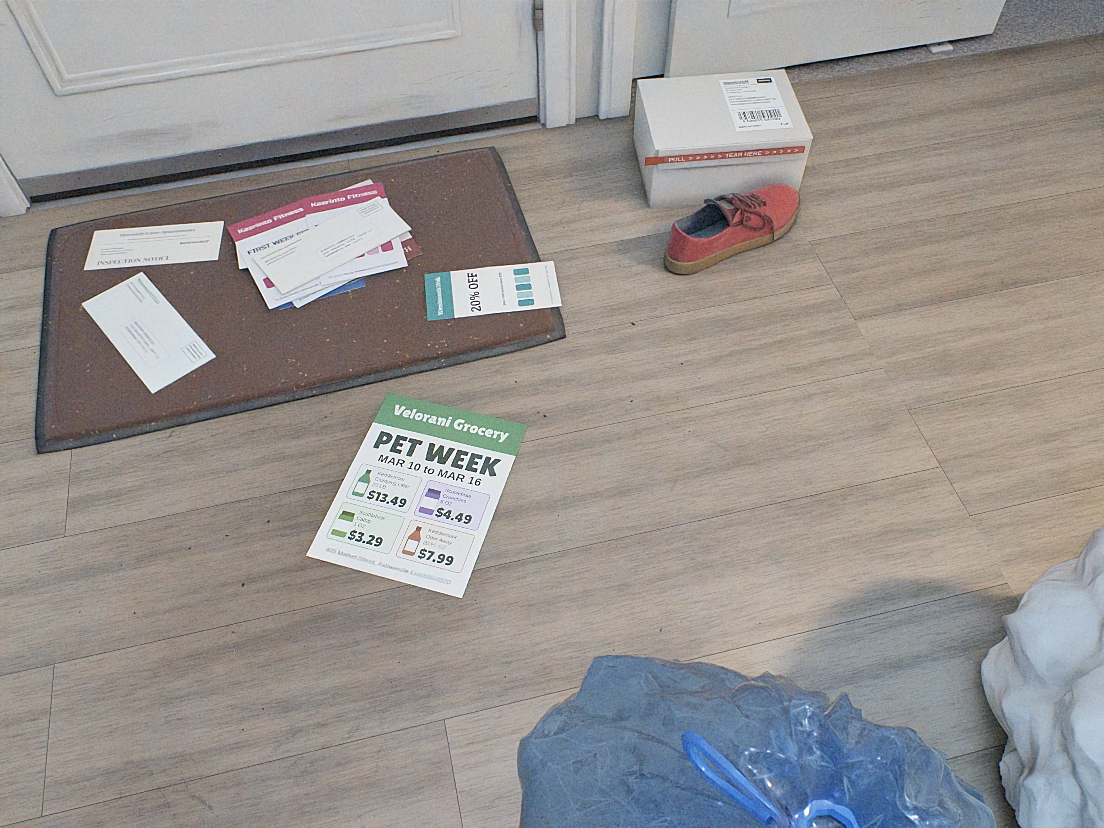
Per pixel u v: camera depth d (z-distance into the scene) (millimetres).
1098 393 1327
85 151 1546
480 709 1072
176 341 1397
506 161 1654
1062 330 1399
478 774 1029
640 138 1602
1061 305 1429
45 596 1166
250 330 1410
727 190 1559
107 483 1264
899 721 1056
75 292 1462
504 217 1551
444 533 1208
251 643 1124
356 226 1526
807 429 1298
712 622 1131
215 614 1147
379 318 1421
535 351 1391
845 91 1761
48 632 1137
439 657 1110
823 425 1302
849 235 1528
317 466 1275
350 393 1349
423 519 1221
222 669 1105
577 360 1379
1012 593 1147
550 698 1078
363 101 1595
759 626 1126
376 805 1011
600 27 1586
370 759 1040
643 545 1194
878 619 1129
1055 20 1891
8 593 1169
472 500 1235
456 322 1413
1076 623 872
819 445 1282
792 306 1436
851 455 1271
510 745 1047
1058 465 1256
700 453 1277
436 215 1557
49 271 1503
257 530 1217
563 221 1559
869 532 1200
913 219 1548
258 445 1297
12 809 1015
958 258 1492
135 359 1377
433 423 1313
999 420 1302
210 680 1098
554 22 1541
